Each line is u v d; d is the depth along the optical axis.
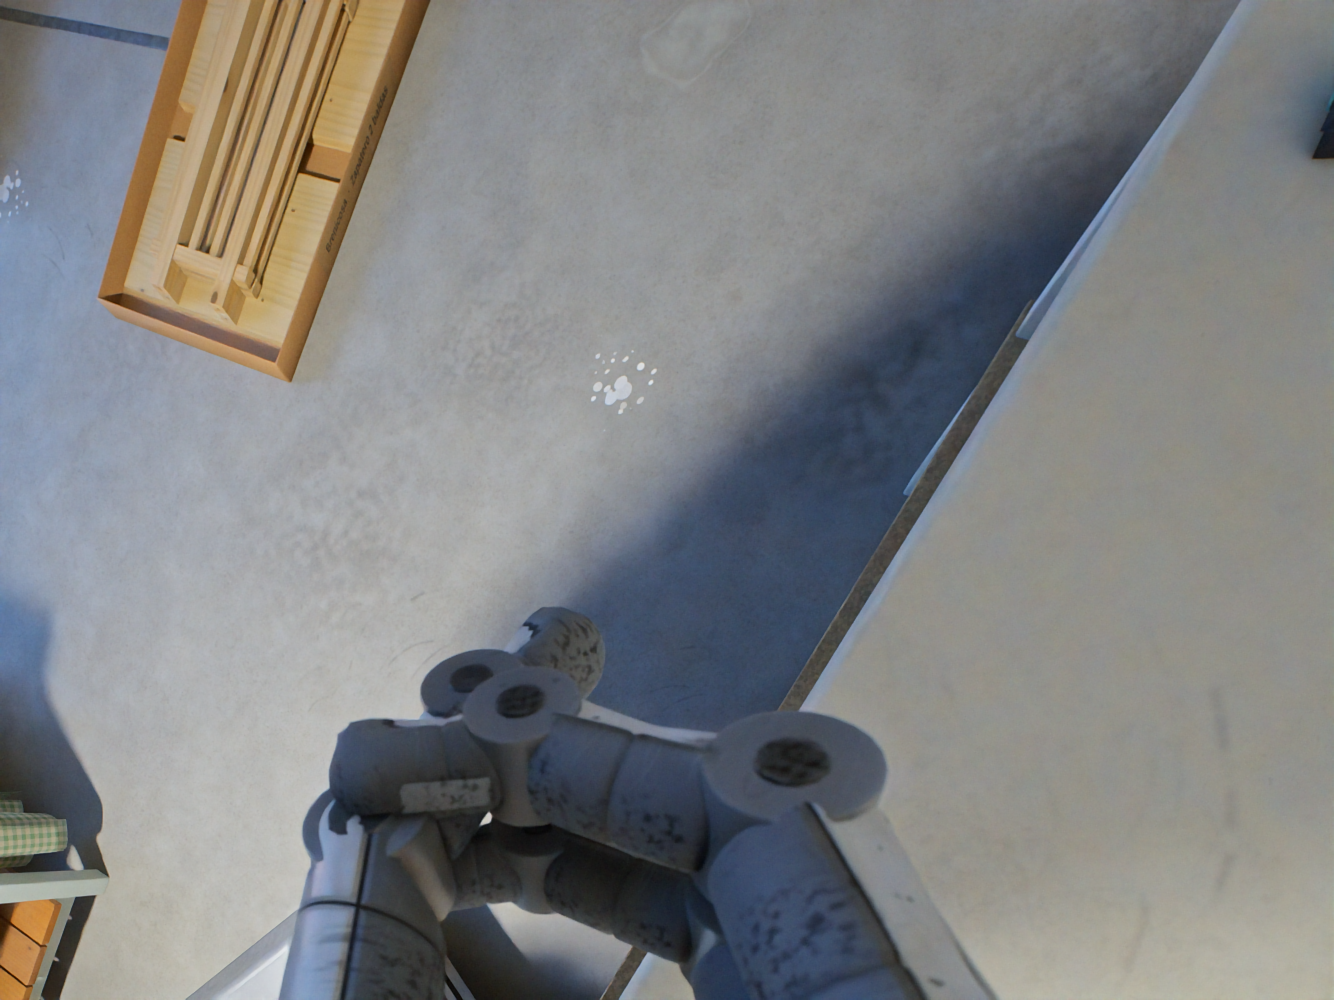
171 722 1.357
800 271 0.916
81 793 1.460
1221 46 0.187
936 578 0.219
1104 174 0.802
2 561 1.473
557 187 1.011
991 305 0.850
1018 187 0.830
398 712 1.184
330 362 1.164
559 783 0.079
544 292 1.032
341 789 0.090
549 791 0.081
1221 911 0.203
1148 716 0.204
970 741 0.220
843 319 0.905
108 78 1.261
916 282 0.874
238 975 1.053
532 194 1.025
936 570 0.219
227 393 1.240
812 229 0.907
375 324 1.130
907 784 0.228
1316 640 0.190
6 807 1.346
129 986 1.467
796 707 0.711
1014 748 0.217
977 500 0.214
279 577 1.240
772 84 0.907
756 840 0.063
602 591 1.046
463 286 1.074
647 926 0.091
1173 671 0.201
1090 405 0.202
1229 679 0.197
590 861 0.095
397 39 1.034
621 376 1.007
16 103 1.339
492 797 0.088
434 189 1.074
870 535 0.918
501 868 0.102
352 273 1.135
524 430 1.063
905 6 0.851
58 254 1.340
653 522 1.011
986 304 0.852
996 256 0.844
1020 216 0.832
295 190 1.133
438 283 1.087
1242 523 0.193
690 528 0.995
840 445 0.920
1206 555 0.196
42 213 1.344
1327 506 0.187
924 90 0.852
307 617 1.228
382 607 1.175
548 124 1.007
